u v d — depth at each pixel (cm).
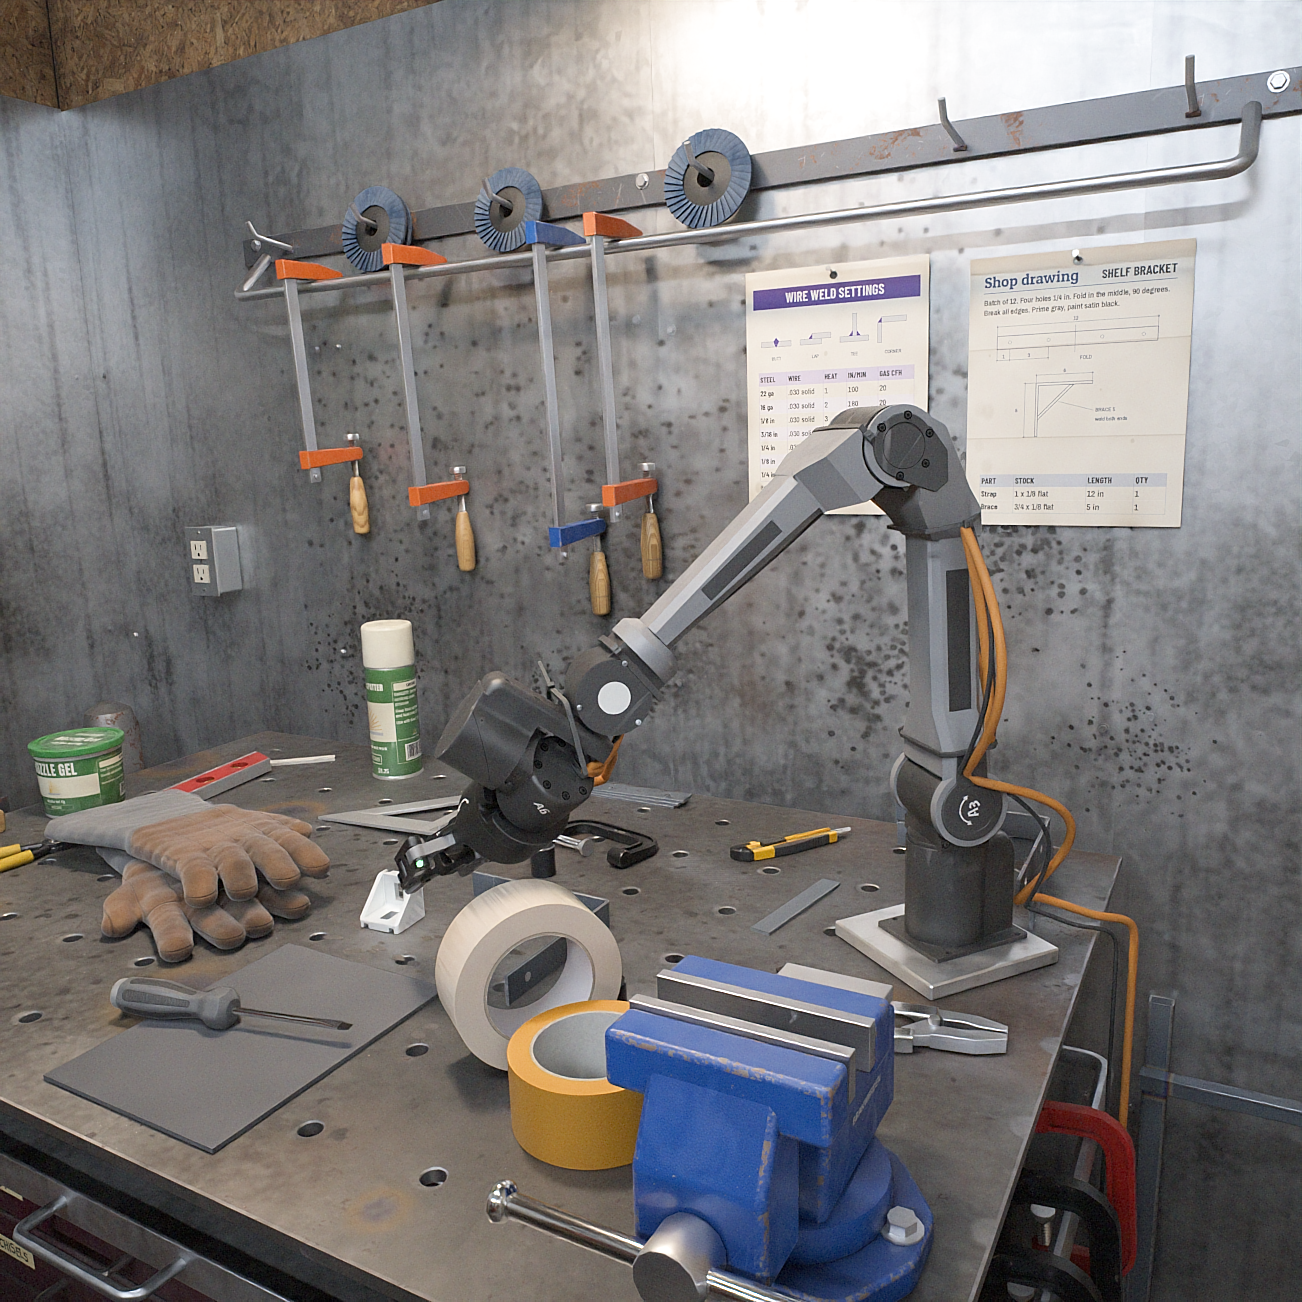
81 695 190.3
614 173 132.9
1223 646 109.8
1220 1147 119.0
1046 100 108.4
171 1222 83.0
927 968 84.3
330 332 159.8
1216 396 106.0
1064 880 102.8
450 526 155.5
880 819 131.7
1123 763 116.6
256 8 155.7
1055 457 113.7
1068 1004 80.9
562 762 78.7
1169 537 110.4
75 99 177.8
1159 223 105.6
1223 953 115.2
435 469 155.0
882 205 110.3
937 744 83.6
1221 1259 121.2
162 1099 71.9
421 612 161.1
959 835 83.8
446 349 150.1
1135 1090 122.5
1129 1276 118.8
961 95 112.2
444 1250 58.3
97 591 191.7
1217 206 102.9
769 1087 47.2
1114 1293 83.0
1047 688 119.2
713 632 138.1
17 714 180.5
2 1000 86.4
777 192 123.5
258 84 157.9
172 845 102.5
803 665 132.9
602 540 143.5
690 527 136.9
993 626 75.7
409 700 139.8
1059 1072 126.5
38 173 177.2
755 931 94.5
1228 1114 118.0
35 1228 106.3
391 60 145.7
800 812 123.6
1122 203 106.9
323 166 154.7
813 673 132.4
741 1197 47.0
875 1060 51.7
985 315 114.5
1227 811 112.4
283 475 170.0
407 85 145.2
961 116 112.6
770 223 116.1
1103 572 114.1
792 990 54.2
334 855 115.2
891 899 100.0
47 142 178.2
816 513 78.8
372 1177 64.3
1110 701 116.2
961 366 117.3
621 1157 64.4
